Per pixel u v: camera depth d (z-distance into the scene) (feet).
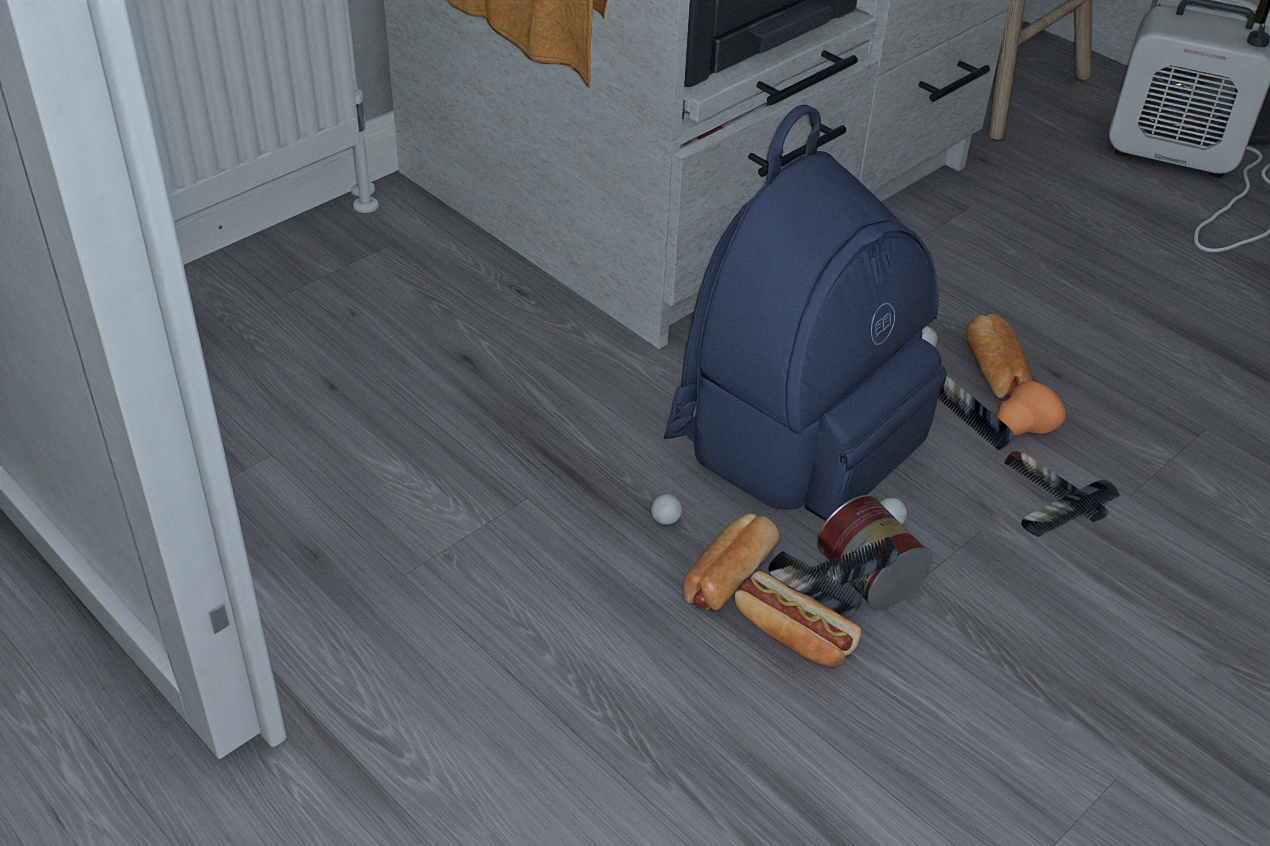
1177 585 5.708
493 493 5.950
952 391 6.439
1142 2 8.606
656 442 6.213
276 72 6.487
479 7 6.155
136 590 4.855
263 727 4.898
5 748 4.957
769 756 5.044
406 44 7.072
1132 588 5.687
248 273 6.998
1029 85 8.648
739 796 4.920
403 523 5.807
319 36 6.541
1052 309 7.014
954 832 4.846
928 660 5.385
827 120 6.581
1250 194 7.842
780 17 6.054
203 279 6.950
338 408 6.301
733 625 5.476
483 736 5.063
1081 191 7.804
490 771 4.958
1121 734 5.167
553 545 5.747
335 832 4.763
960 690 5.287
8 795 4.822
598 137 6.278
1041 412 6.186
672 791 4.925
